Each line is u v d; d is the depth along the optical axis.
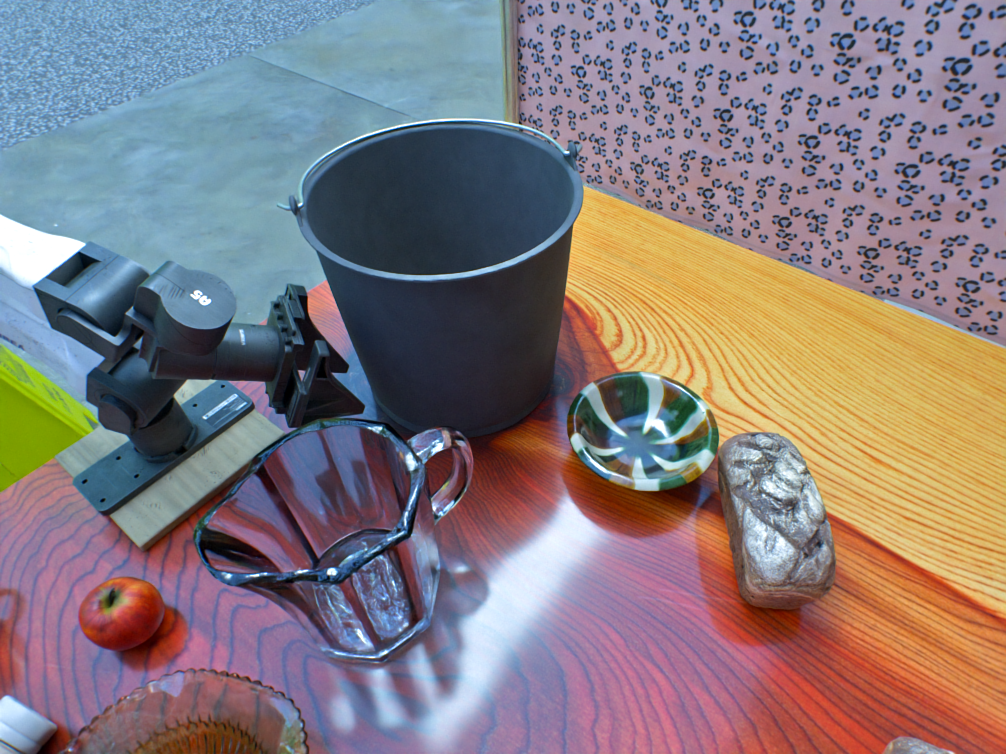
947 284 0.873
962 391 0.818
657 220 1.084
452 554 0.683
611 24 0.956
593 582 0.658
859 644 0.612
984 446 0.760
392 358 0.682
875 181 0.845
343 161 0.727
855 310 0.923
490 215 0.839
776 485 0.611
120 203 2.647
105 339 0.556
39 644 0.630
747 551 0.593
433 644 0.620
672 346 0.883
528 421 0.801
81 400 1.927
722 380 0.839
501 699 0.586
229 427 0.787
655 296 0.954
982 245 0.818
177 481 0.737
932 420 0.788
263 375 0.630
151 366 0.583
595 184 1.156
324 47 3.702
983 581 0.651
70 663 0.617
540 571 0.667
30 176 2.804
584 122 1.088
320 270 2.322
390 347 0.667
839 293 0.949
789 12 0.796
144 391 0.656
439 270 0.901
